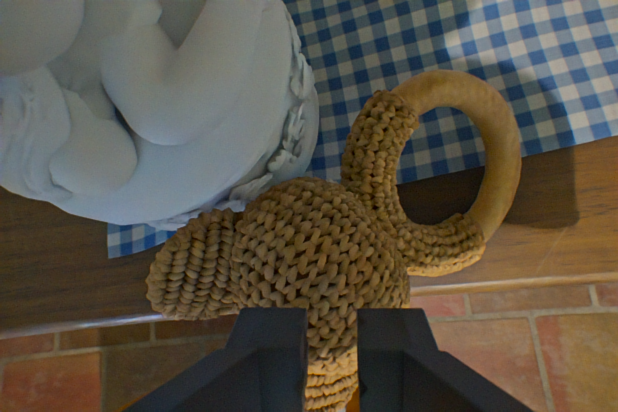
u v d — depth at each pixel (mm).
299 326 88
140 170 105
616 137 168
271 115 113
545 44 176
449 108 178
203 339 1095
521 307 995
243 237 120
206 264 119
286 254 112
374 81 183
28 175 96
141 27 92
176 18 107
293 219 116
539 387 966
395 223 138
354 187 134
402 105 132
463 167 171
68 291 192
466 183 173
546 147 169
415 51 183
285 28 115
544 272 164
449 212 173
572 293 984
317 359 124
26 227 200
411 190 176
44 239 197
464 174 174
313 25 192
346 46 187
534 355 976
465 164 172
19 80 80
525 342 983
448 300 1020
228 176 113
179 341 1103
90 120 93
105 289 190
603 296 975
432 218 173
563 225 166
